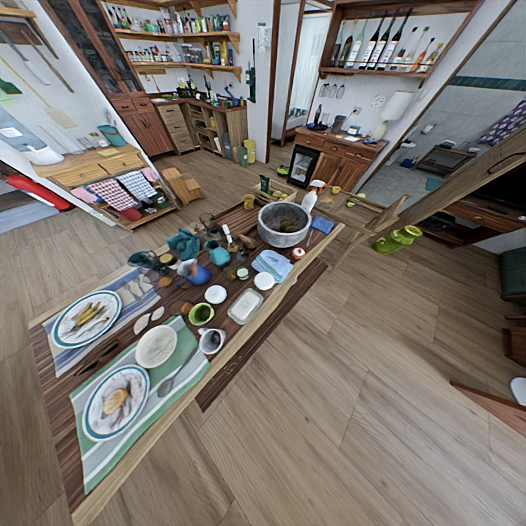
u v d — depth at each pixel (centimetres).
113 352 50.6
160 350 50.6
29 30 85.3
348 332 118.5
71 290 134.1
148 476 76.1
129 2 189.9
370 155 154.4
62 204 140.0
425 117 259.0
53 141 115.4
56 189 132.3
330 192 117.0
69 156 119.6
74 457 37.4
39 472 76.1
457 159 268.7
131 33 198.6
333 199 111.2
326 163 189.9
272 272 64.9
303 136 184.1
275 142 380.2
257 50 181.8
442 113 245.3
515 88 196.5
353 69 133.2
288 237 64.5
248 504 72.0
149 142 268.0
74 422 40.9
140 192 149.0
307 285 97.3
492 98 210.7
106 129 122.1
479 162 124.1
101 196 129.3
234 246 78.4
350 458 81.0
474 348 113.8
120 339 53.0
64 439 39.1
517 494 75.4
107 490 34.7
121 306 59.7
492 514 71.9
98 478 35.5
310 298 134.7
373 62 124.1
